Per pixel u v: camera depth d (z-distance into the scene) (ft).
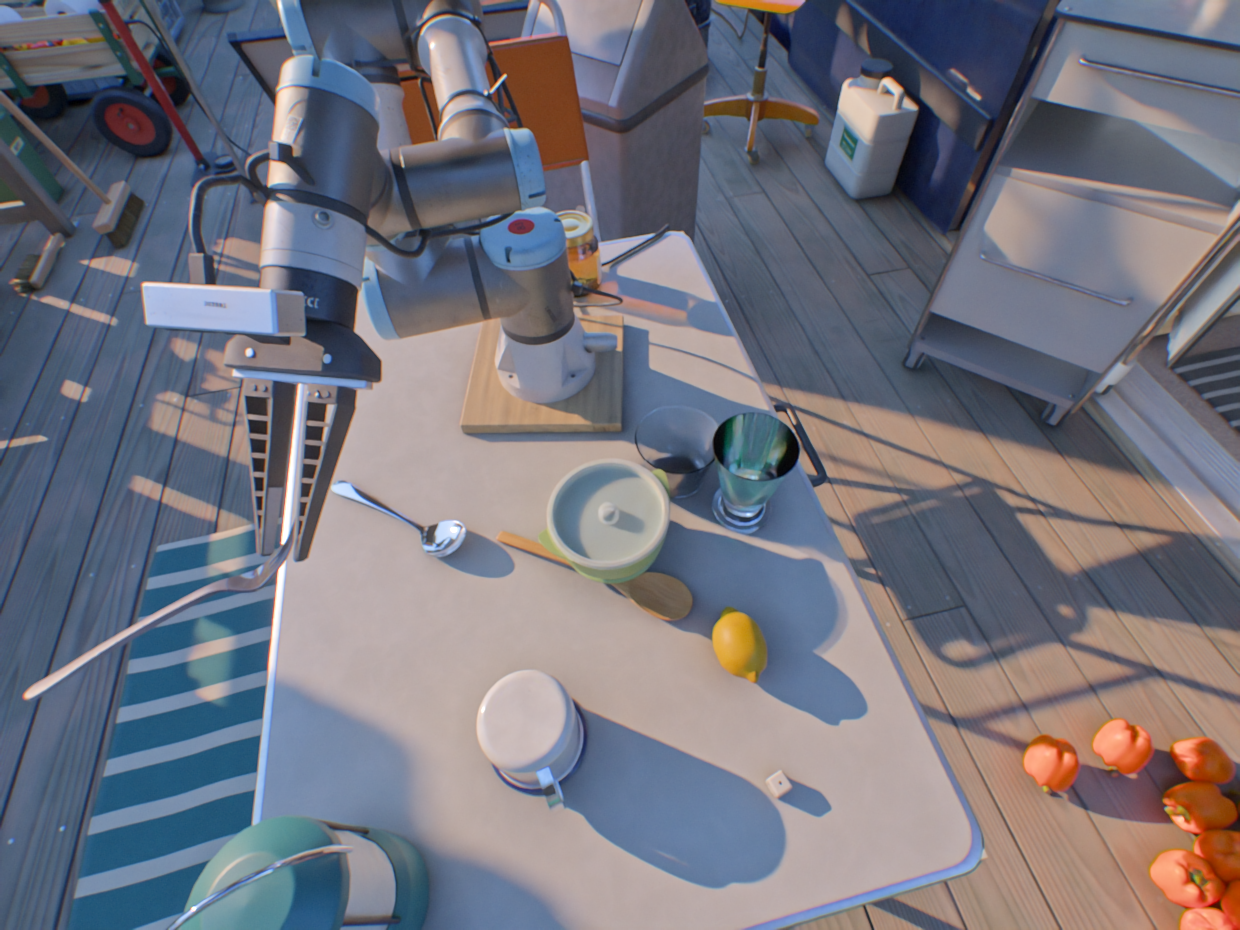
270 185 1.320
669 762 1.797
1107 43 3.462
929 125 6.772
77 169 6.911
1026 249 4.436
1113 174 4.066
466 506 2.328
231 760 3.960
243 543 4.879
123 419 5.692
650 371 2.710
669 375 2.693
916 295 6.405
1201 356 5.762
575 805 1.739
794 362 5.894
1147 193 3.930
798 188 7.616
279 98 1.320
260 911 1.117
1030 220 4.293
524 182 1.662
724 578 2.130
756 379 2.664
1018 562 4.630
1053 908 3.417
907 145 7.199
